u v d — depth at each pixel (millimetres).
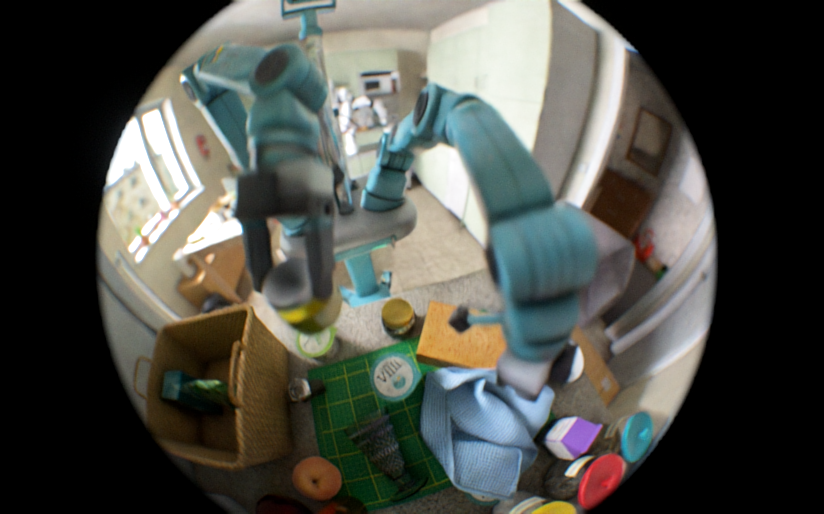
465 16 1336
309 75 131
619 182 1712
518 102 955
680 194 975
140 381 133
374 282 1215
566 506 83
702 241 333
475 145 157
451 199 2238
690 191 766
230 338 321
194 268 1191
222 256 1500
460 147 175
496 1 873
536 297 114
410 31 2003
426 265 1800
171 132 974
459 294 500
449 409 292
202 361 324
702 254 344
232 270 1624
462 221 2138
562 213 106
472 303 478
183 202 1293
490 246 130
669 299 600
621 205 1780
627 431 128
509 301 119
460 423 270
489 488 166
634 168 1579
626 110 1307
